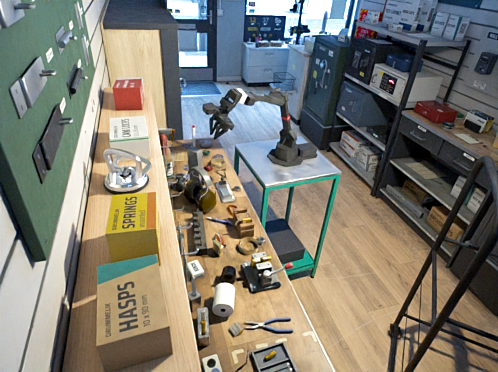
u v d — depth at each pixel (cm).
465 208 241.1
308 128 414.6
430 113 255.7
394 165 302.1
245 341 101.6
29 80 44.4
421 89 273.9
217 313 107.2
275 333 104.4
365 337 199.1
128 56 181.2
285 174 179.7
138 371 50.4
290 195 244.0
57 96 60.6
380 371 182.8
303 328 106.4
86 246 70.8
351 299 221.2
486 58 240.7
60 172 56.6
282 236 231.0
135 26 173.1
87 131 97.7
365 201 315.0
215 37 548.3
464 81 265.4
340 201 312.5
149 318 49.5
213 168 183.5
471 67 258.7
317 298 220.2
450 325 209.4
